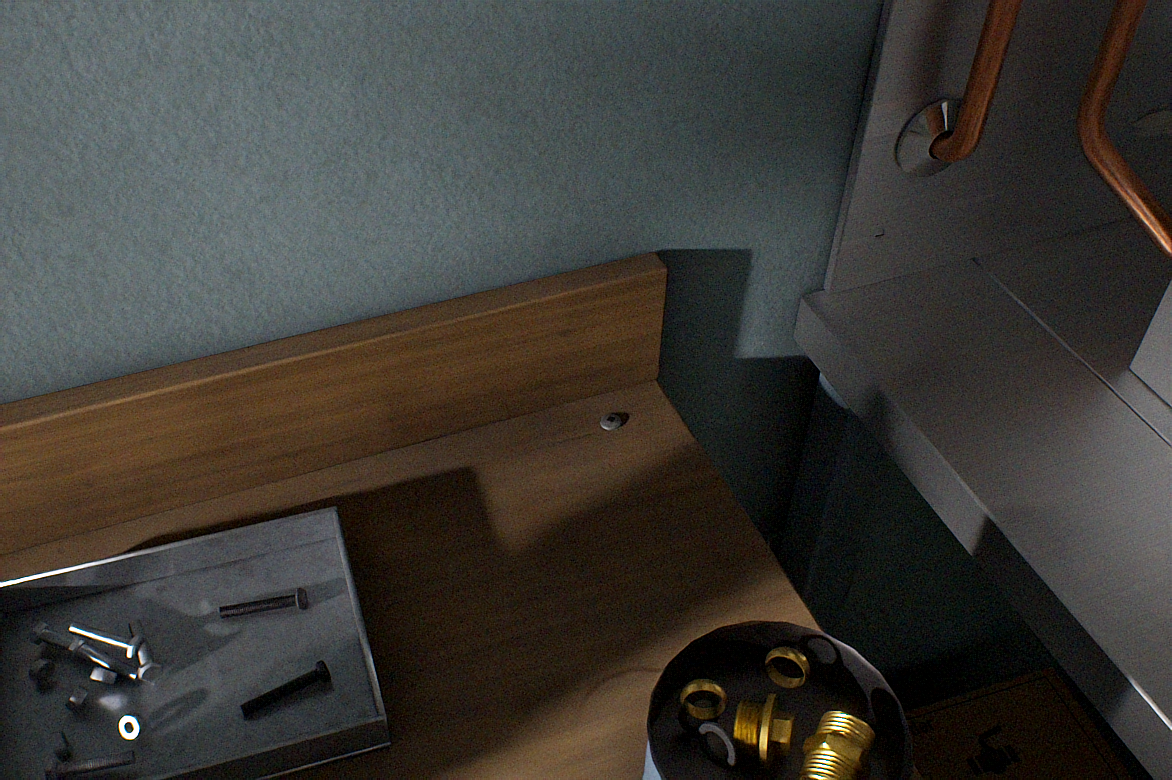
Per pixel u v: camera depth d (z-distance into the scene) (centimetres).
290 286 54.4
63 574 52.3
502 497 59.3
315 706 49.8
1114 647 51.2
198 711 49.5
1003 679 123.4
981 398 62.7
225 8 44.7
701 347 68.7
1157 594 53.4
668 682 45.0
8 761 47.5
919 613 104.5
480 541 57.2
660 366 68.4
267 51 46.4
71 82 44.2
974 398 62.7
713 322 67.7
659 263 60.9
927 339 66.2
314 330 56.7
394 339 56.4
